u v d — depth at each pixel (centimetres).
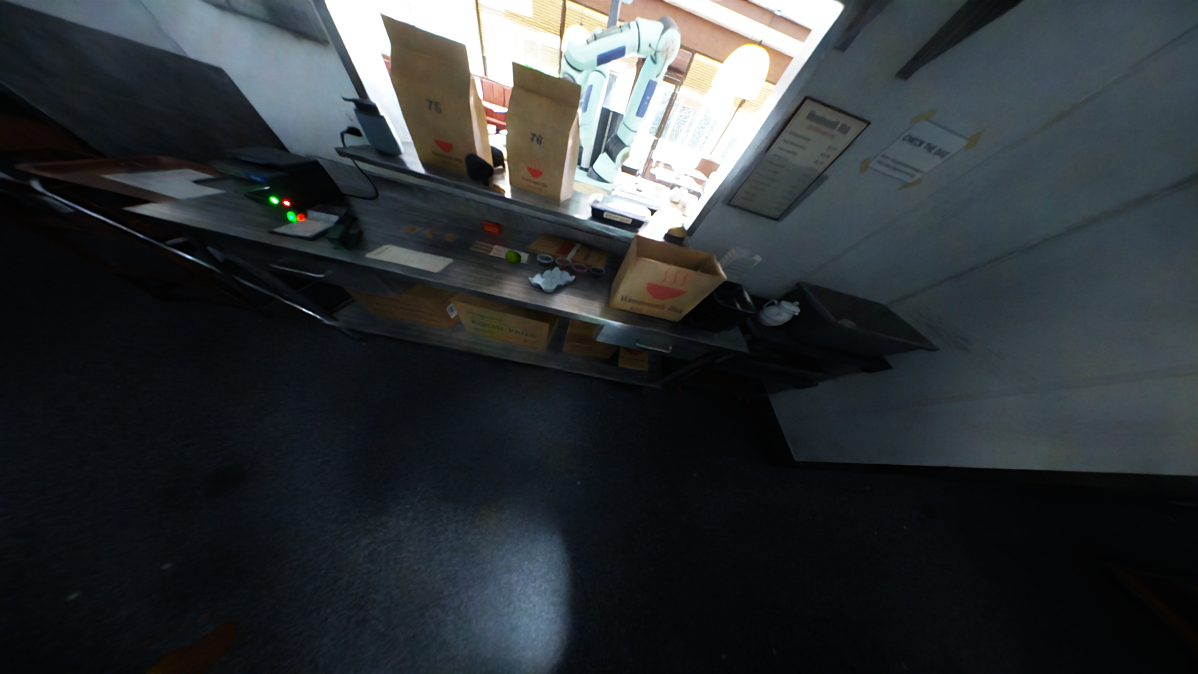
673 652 79.8
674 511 109.1
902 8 45.5
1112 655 113.1
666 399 152.5
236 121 78.2
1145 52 46.4
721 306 67.6
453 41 53.2
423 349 134.3
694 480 121.2
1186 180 61.8
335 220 71.0
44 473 73.2
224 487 80.3
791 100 57.9
